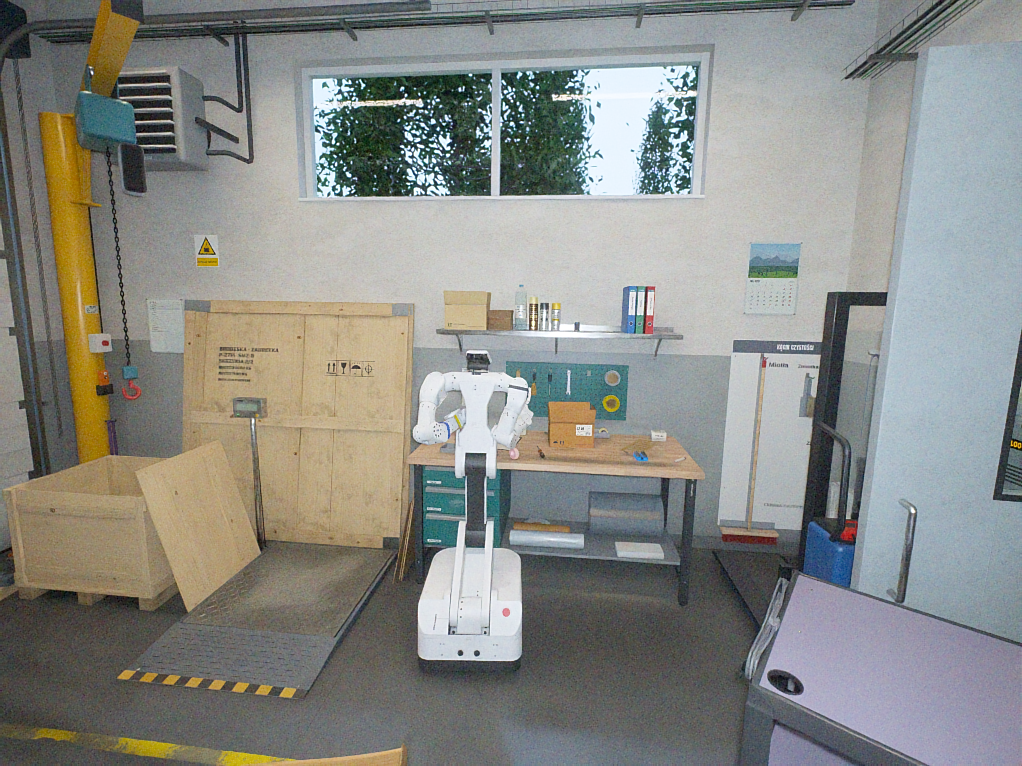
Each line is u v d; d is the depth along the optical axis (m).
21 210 3.469
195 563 2.847
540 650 2.500
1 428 3.309
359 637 2.574
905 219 1.344
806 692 0.957
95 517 2.743
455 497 2.951
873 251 2.967
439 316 3.580
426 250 3.521
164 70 2.984
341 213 3.552
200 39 3.487
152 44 3.531
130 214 3.738
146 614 2.732
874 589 1.491
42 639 2.518
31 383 3.522
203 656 2.387
